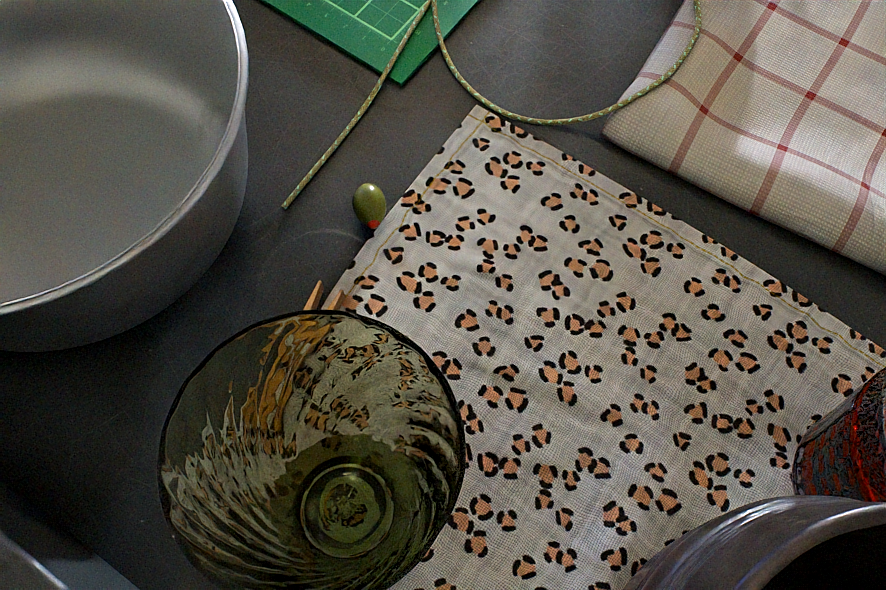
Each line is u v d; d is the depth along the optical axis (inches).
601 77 17.15
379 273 15.16
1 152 15.70
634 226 15.77
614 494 13.67
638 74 17.17
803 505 8.29
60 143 15.92
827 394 14.61
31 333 12.13
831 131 16.55
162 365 14.40
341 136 16.22
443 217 15.69
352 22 17.30
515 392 14.41
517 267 15.35
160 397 14.18
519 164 16.21
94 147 15.95
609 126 16.32
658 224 15.81
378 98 16.74
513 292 15.15
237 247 15.33
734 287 15.36
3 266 14.84
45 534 11.60
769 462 14.10
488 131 16.48
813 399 14.57
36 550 10.28
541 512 13.63
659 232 15.74
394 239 15.45
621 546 13.25
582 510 13.64
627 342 14.85
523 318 14.95
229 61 13.91
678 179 16.26
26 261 14.96
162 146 15.91
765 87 16.92
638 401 14.43
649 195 16.10
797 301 15.29
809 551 10.21
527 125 16.62
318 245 15.41
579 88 17.02
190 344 14.57
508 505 13.65
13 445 13.77
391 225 15.56
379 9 17.46
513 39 17.45
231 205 13.53
